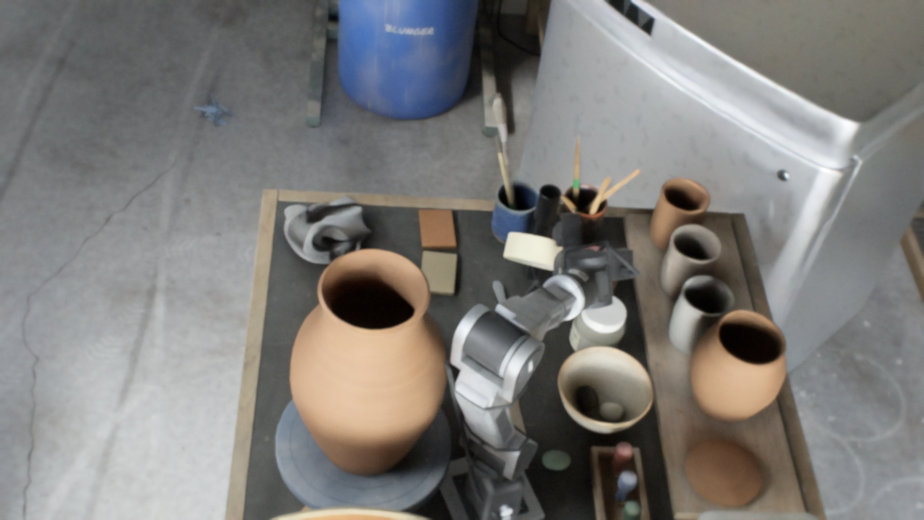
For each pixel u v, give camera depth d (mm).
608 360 1831
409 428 1452
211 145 3257
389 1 3091
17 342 2742
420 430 1479
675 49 2227
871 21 2268
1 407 2618
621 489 1674
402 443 1476
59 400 2646
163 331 2807
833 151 2107
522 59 3661
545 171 2693
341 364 1392
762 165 2184
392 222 2056
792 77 2122
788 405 1872
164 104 3351
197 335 2809
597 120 2453
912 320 3081
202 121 3319
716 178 2276
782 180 2169
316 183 3198
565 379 1802
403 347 1390
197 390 2703
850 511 2662
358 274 1436
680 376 1867
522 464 1582
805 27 2232
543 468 1746
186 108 3349
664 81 2246
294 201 2067
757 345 1823
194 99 3378
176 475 2548
